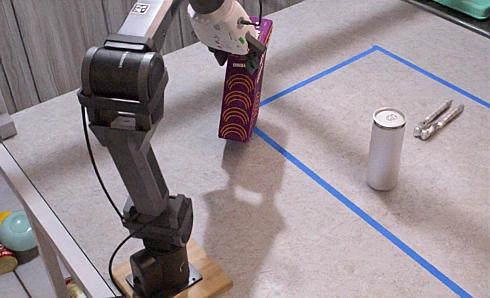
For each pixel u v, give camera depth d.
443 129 1.332
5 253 2.159
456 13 1.889
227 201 1.180
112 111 0.768
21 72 2.709
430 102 1.412
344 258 1.061
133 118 0.782
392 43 1.625
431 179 1.210
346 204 1.163
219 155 1.288
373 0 1.824
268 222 1.133
